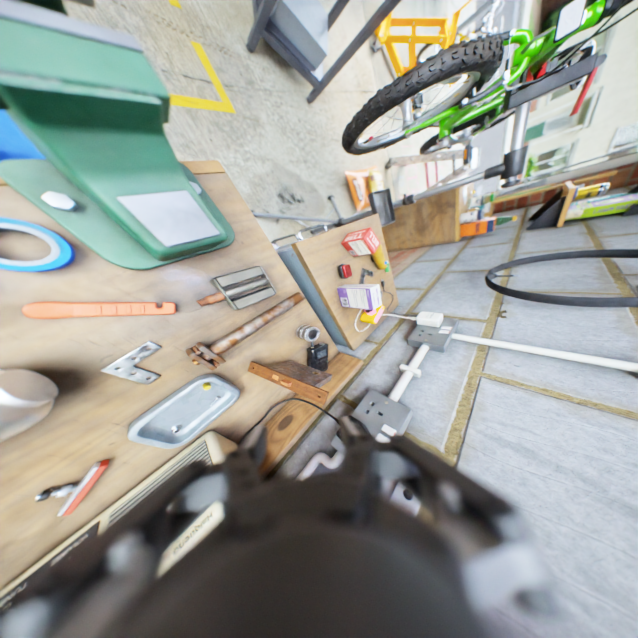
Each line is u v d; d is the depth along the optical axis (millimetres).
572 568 176
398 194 2346
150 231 173
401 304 726
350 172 1583
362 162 1772
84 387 213
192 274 266
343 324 490
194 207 190
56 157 128
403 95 387
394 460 93
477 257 918
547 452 249
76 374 207
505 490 230
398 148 2164
